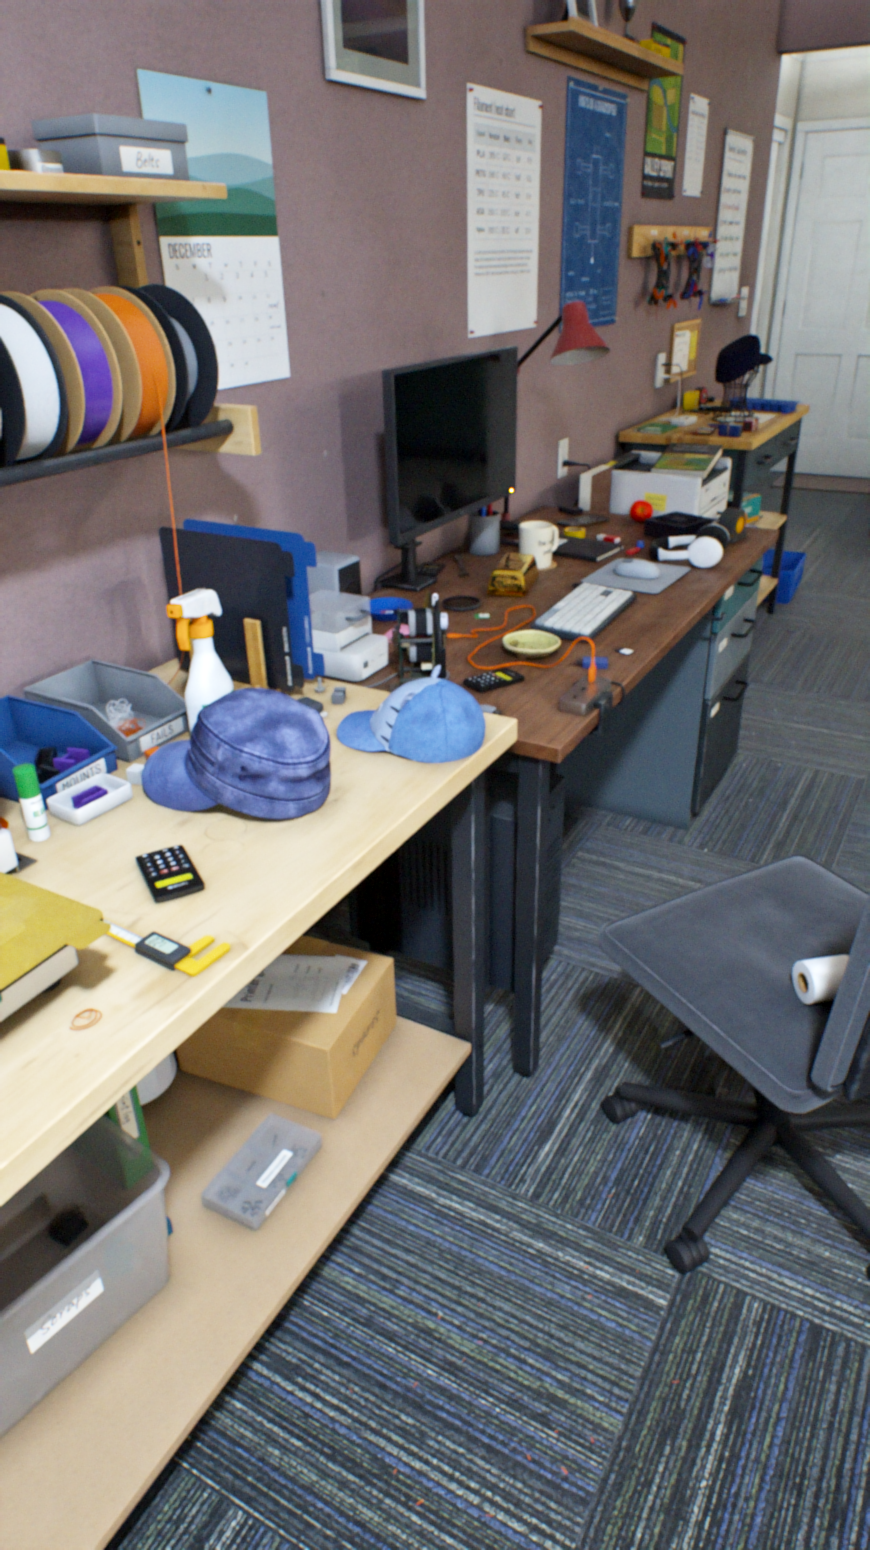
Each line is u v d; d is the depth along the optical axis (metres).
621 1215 1.648
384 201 2.027
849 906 1.622
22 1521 1.097
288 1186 1.465
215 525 1.581
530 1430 1.351
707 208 3.792
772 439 3.570
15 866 1.134
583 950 2.273
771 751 3.143
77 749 1.366
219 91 1.585
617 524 2.778
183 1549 1.236
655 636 1.973
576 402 3.097
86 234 1.432
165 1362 1.251
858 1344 1.447
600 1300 1.516
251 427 1.486
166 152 1.312
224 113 1.603
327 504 2.077
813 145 6.093
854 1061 1.205
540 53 2.420
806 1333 1.463
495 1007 2.108
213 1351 1.262
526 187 2.527
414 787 1.313
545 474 3.008
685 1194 1.682
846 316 6.389
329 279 1.927
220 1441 1.347
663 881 2.513
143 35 1.444
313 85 1.774
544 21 2.432
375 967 1.700
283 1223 1.427
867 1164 1.729
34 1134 0.805
